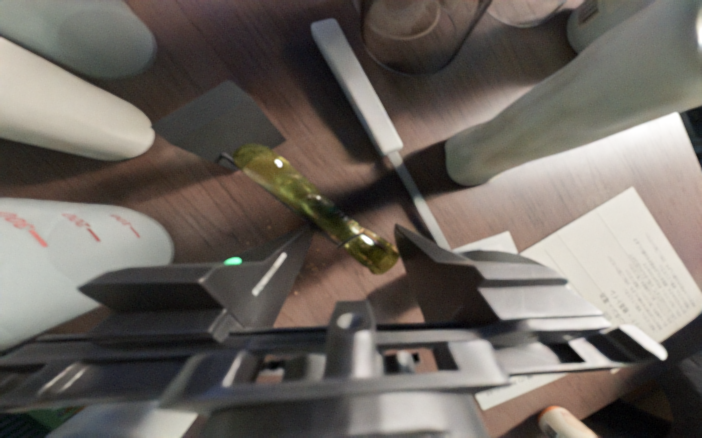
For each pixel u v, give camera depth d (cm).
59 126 8.8
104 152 11.1
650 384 73.3
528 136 8.8
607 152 17.0
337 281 15.1
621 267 18.1
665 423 57.5
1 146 11.7
